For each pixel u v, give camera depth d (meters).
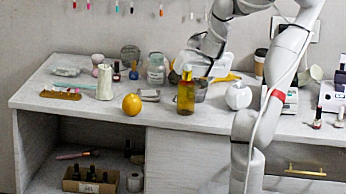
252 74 2.608
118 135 2.830
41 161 2.705
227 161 2.250
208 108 2.339
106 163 2.738
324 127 2.202
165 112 2.310
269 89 1.902
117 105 2.356
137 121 2.276
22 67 2.868
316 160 2.173
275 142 2.191
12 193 3.062
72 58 2.742
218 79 2.534
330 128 2.195
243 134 1.878
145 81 2.544
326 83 2.389
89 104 2.361
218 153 2.250
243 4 2.173
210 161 2.265
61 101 2.379
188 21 2.638
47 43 2.809
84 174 2.617
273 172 2.221
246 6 2.167
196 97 2.419
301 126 2.211
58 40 2.793
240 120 1.888
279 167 2.211
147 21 2.678
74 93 2.425
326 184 2.188
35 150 2.629
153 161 2.316
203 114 2.296
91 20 2.734
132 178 2.529
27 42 2.830
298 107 2.342
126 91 2.462
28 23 2.805
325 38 2.525
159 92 2.441
